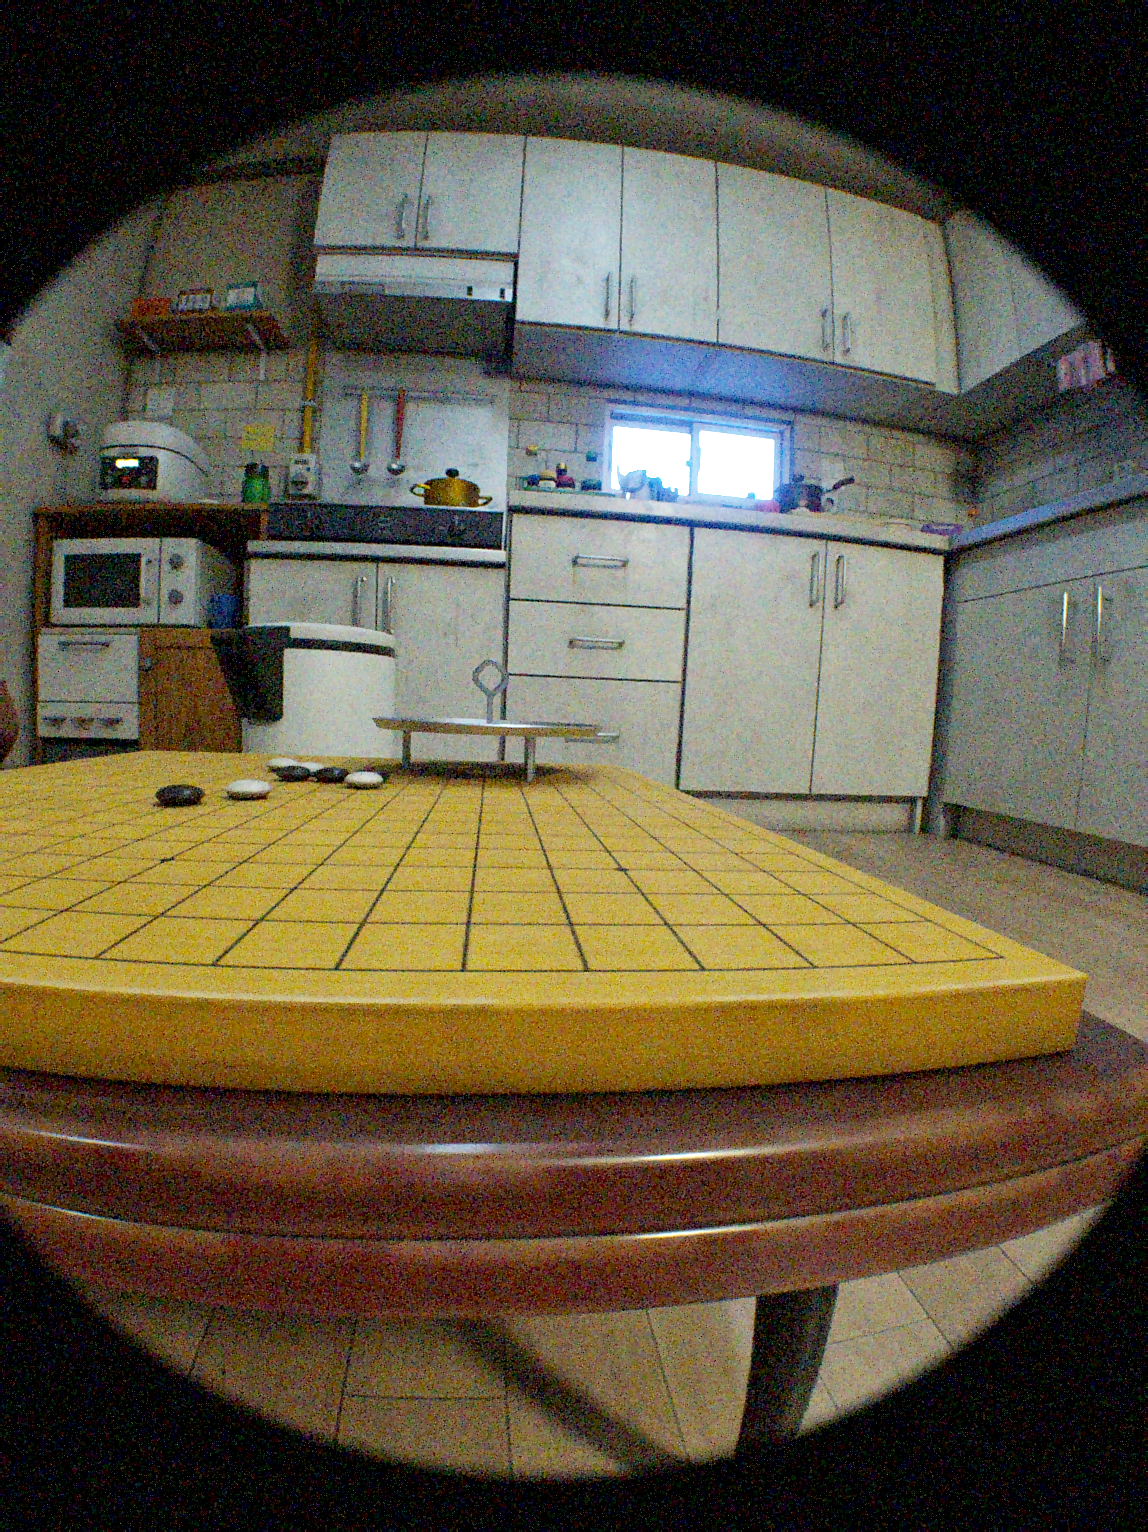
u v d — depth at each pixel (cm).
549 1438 21.7
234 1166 8.0
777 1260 8.9
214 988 9.4
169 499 159.0
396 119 165.9
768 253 173.4
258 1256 8.1
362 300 168.3
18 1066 8.9
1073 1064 10.5
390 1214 8.2
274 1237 8.2
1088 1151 9.5
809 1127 9.1
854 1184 8.9
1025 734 139.0
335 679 96.1
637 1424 22.5
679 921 13.7
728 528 158.7
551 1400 23.8
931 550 162.9
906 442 216.0
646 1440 21.6
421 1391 23.9
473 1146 8.6
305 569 148.0
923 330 180.5
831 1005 10.1
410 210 162.4
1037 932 88.5
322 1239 8.3
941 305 182.0
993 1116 9.3
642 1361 26.0
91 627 167.7
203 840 19.4
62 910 12.2
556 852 19.9
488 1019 9.6
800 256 174.3
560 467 173.0
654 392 205.8
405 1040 9.5
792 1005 10.1
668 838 23.0
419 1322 27.8
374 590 150.1
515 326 171.4
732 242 172.0
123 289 174.3
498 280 169.8
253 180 183.6
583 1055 9.8
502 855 19.2
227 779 34.6
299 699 94.7
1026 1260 29.4
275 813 24.8
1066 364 142.9
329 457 198.2
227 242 186.2
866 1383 23.3
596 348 181.5
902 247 176.6
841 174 178.6
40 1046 8.9
